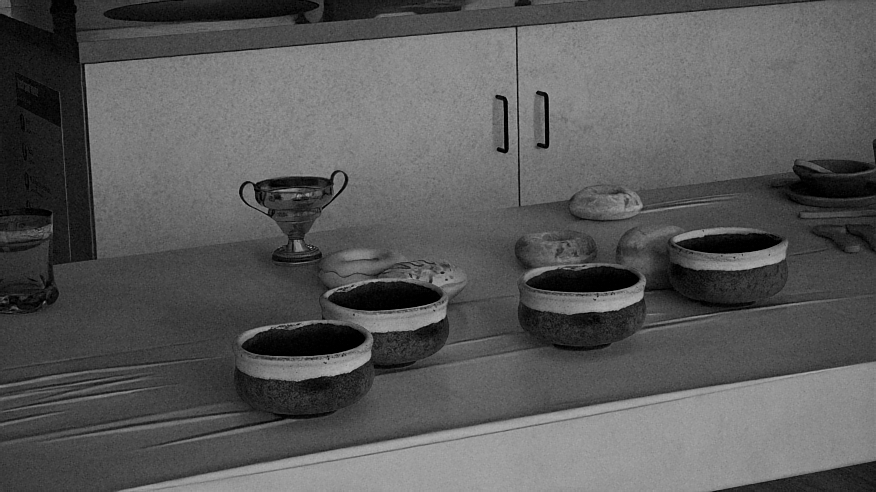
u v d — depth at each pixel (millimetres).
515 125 3815
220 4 4032
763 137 4053
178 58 3516
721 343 1945
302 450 1672
